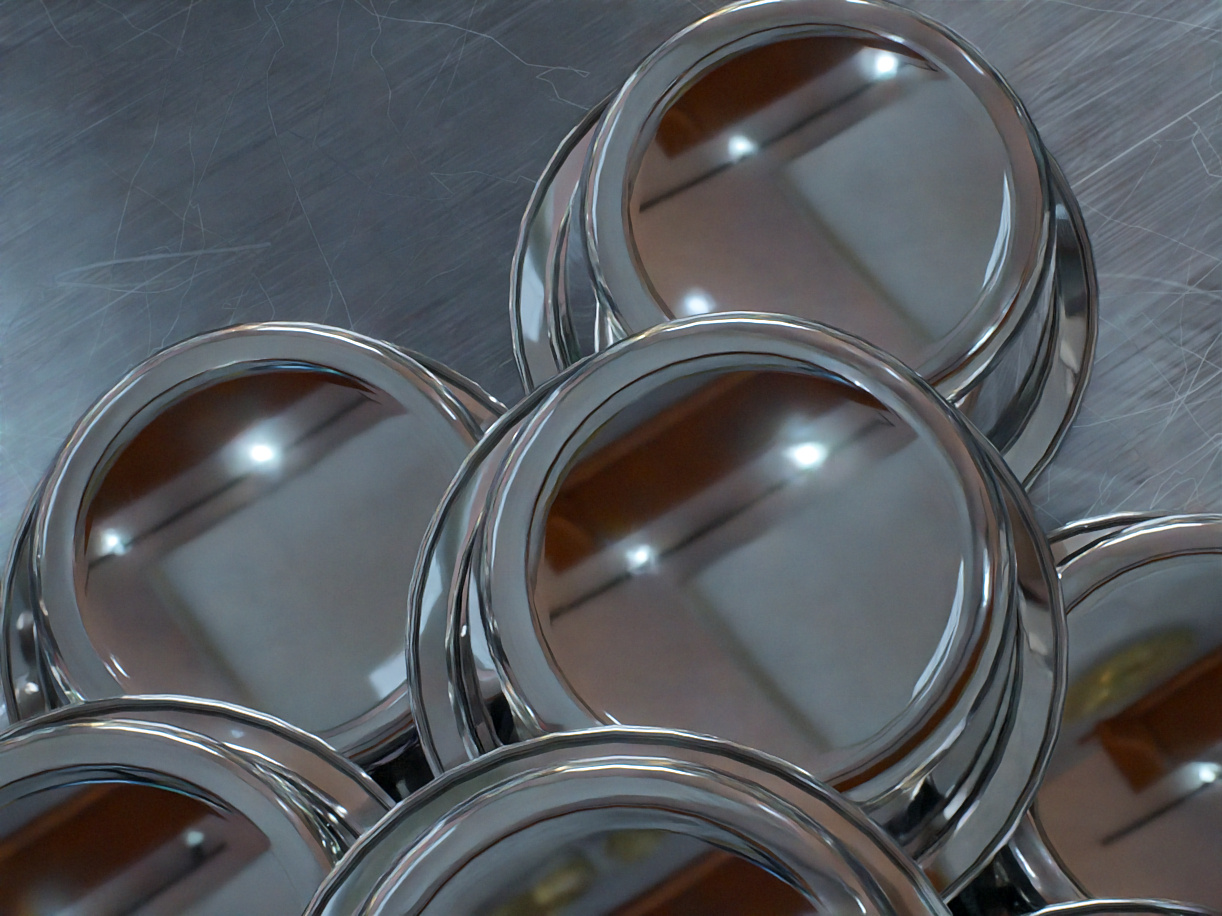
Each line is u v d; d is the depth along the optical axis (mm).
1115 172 508
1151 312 502
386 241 505
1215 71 512
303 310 502
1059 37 514
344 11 515
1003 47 513
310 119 511
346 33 514
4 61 513
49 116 511
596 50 514
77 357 500
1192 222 506
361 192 507
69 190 508
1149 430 497
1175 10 515
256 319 502
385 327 502
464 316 502
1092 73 512
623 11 515
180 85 512
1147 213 506
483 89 512
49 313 502
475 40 514
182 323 502
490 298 503
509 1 516
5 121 511
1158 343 500
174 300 503
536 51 514
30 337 501
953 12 515
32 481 495
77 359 500
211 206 507
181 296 503
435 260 504
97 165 509
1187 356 500
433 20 515
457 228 506
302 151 509
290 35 514
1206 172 508
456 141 510
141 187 508
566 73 513
